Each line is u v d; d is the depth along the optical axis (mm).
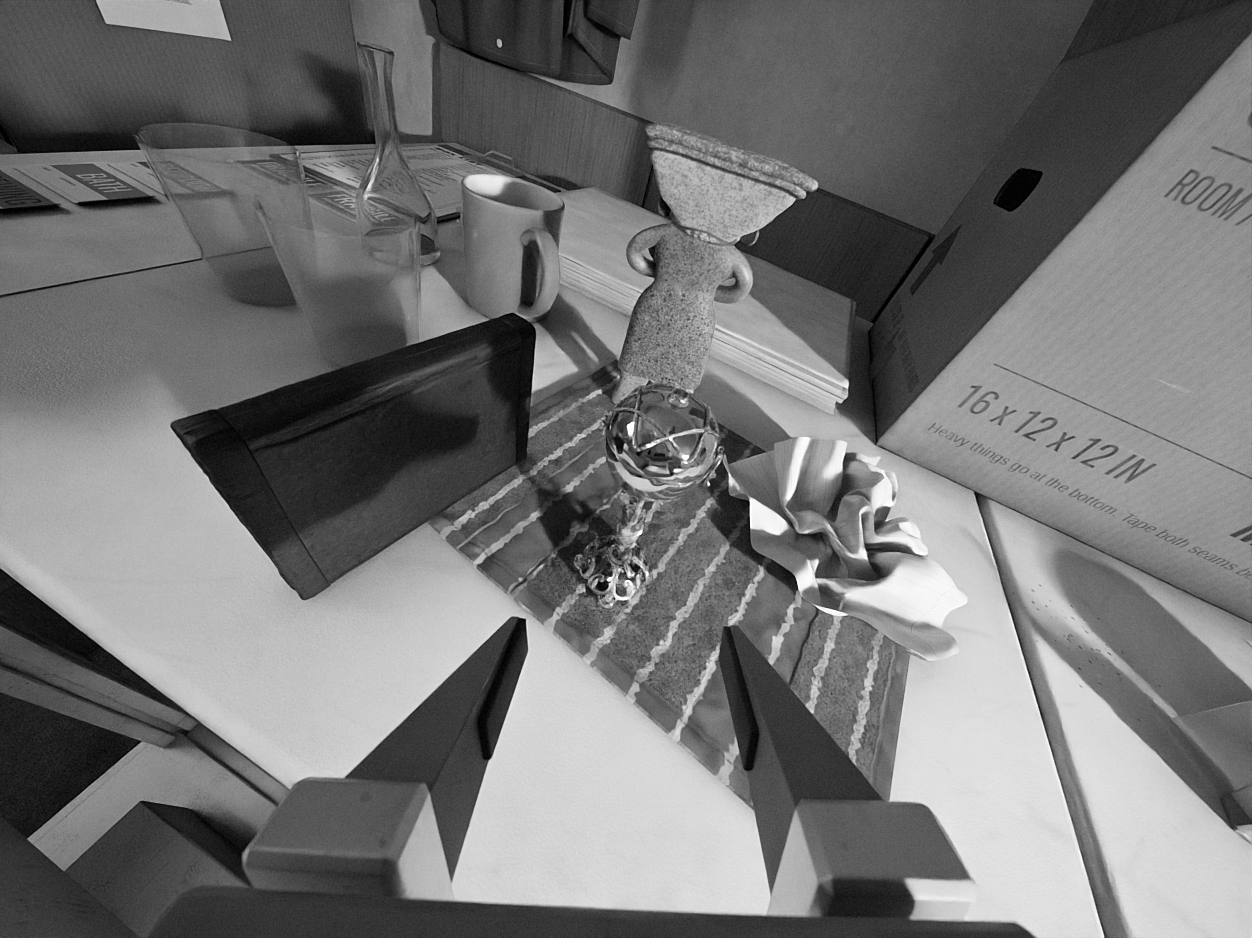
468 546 204
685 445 128
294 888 55
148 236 316
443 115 786
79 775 591
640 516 174
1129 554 348
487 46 659
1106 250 249
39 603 612
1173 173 221
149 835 415
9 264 258
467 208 304
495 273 327
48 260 269
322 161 503
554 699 171
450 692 87
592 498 246
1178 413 281
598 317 415
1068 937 159
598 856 141
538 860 137
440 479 196
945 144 566
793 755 75
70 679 393
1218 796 219
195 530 180
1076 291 265
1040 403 310
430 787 67
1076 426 309
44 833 463
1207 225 227
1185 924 172
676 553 234
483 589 195
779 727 81
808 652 212
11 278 250
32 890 108
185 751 533
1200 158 214
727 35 592
